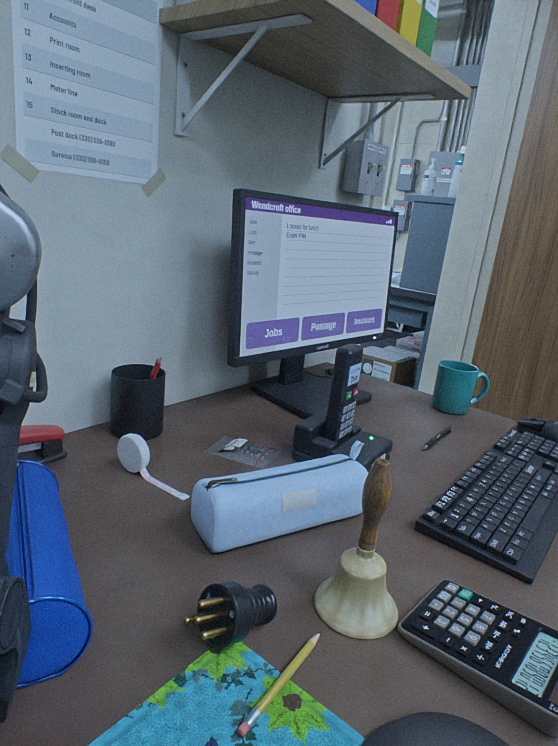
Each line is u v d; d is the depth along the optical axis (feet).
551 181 6.548
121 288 2.672
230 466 2.479
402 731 1.238
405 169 17.313
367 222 3.509
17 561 1.349
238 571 1.773
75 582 1.374
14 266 0.924
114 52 2.315
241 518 1.810
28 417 2.460
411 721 1.265
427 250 8.232
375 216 3.565
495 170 7.036
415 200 8.190
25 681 1.275
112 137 2.414
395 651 1.516
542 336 6.907
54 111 2.183
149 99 2.510
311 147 3.560
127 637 1.458
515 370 7.187
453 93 3.067
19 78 2.047
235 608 1.384
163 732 1.196
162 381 2.627
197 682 1.331
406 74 2.791
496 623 1.574
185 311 3.058
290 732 1.230
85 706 1.250
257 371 3.753
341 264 3.391
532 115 6.556
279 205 2.859
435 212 8.056
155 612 1.557
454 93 3.064
